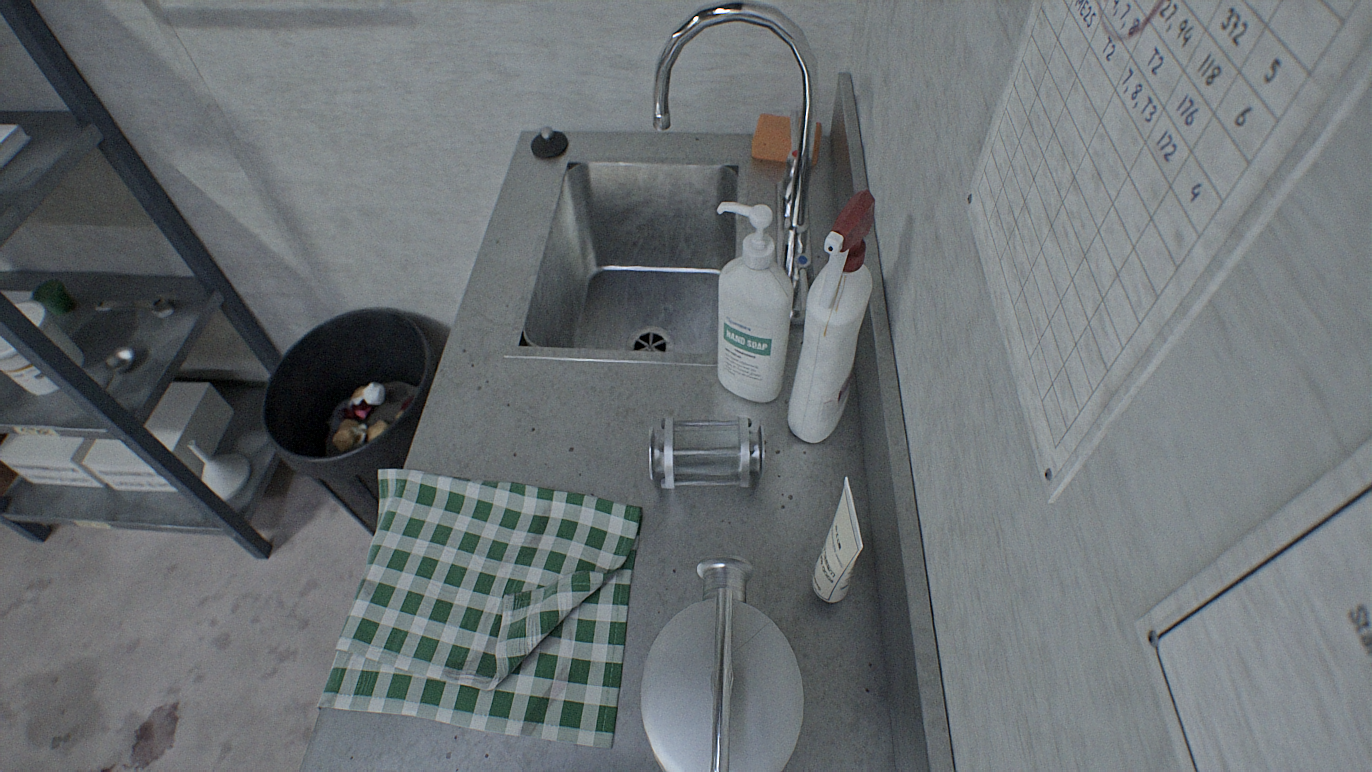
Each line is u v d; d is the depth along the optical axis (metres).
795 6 0.979
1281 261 0.203
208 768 1.389
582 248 1.139
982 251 0.441
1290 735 0.190
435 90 1.121
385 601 0.647
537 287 0.905
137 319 1.422
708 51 1.039
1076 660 0.314
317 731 0.583
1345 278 0.182
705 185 1.062
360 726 0.584
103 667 1.516
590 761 0.564
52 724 1.446
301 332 1.621
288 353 1.433
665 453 0.666
